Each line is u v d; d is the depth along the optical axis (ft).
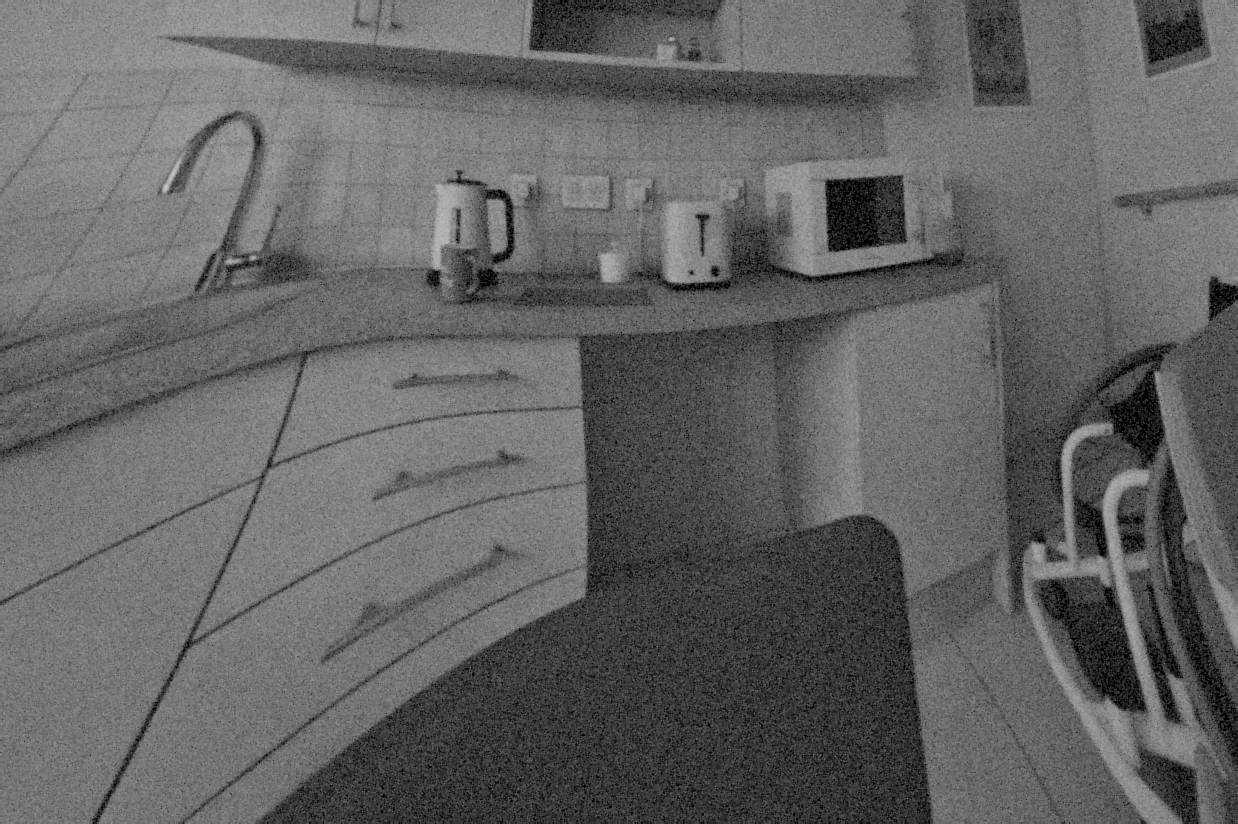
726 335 5.328
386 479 2.530
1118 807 2.944
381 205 4.195
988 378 4.337
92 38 3.775
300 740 2.319
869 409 3.848
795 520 4.676
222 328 2.556
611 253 4.445
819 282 4.389
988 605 3.956
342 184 4.089
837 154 6.347
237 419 2.398
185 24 3.228
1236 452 1.737
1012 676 3.427
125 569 2.257
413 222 4.289
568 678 0.804
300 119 4.061
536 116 5.072
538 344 3.053
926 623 3.722
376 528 2.480
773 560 0.992
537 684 0.790
